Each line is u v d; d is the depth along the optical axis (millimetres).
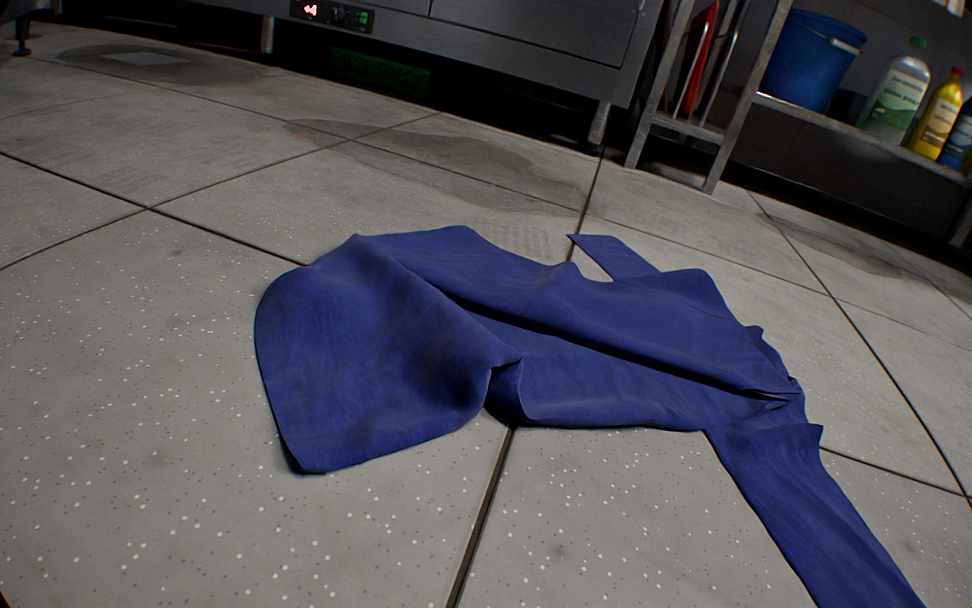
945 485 361
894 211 1647
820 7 1441
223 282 374
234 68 1115
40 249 350
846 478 344
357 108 1000
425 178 706
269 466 247
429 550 229
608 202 825
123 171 501
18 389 238
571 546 249
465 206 645
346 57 1253
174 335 310
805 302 646
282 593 195
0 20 655
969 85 1383
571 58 1020
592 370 386
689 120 1146
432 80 1260
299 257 433
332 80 1222
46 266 334
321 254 447
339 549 219
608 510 274
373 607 200
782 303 620
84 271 341
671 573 247
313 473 250
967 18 1282
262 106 854
